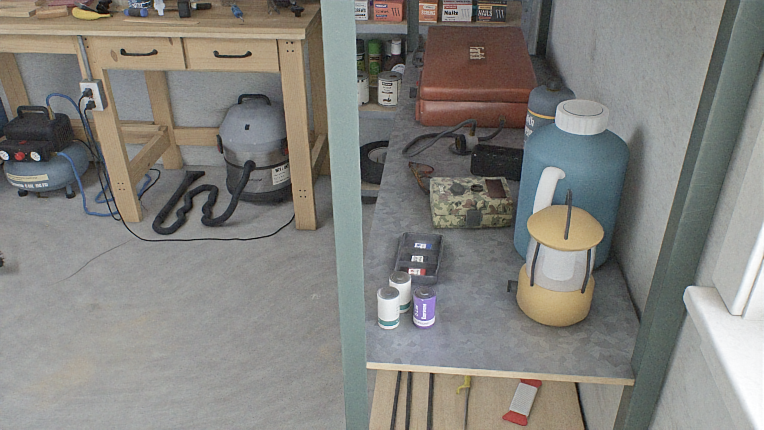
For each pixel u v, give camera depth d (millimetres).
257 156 2873
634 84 1131
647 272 1017
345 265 854
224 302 2447
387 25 2516
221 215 2826
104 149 2748
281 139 2875
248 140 2830
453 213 1229
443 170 1449
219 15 2506
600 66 1388
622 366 935
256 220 2936
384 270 1137
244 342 2261
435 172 1442
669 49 960
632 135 1130
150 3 2605
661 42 998
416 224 1262
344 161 772
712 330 674
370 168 2916
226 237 2822
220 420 1972
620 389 1136
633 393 923
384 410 1396
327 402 2027
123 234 2852
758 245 644
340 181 787
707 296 721
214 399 2043
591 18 1497
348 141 758
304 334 2292
